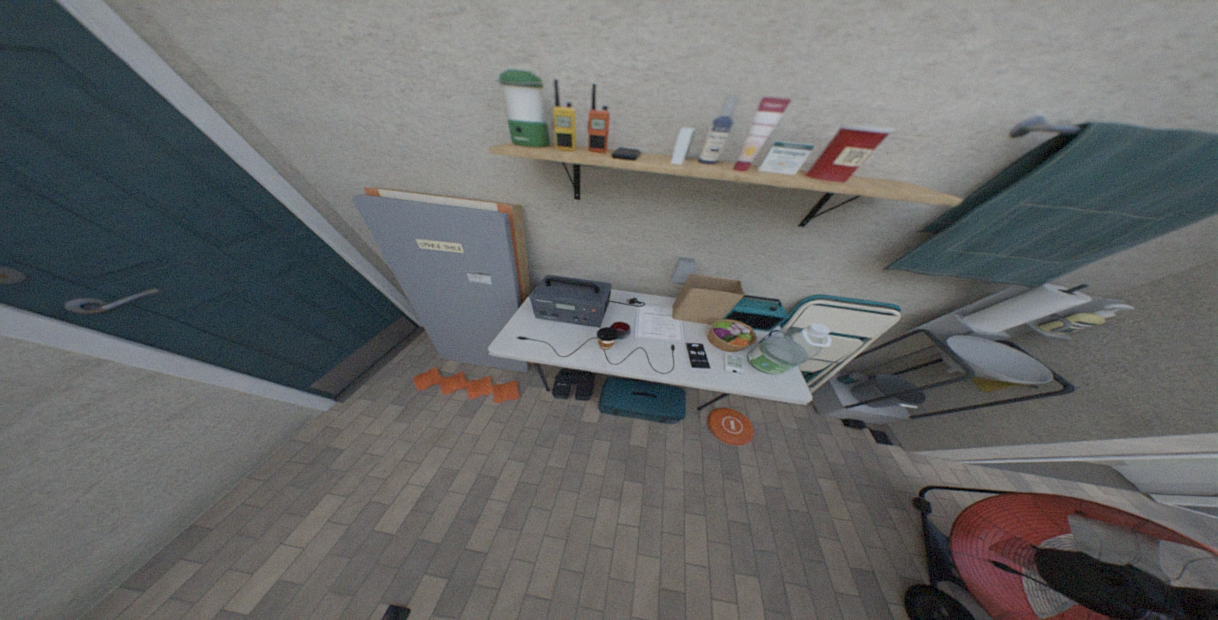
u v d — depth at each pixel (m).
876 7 0.492
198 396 0.917
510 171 0.885
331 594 0.876
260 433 1.115
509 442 1.297
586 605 0.900
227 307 0.934
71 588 0.772
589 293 0.961
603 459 1.269
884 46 0.531
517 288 1.149
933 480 1.312
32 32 0.558
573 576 0.952
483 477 1.172
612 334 0.889
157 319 0.798
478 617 0.862
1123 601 0.683
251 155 0.884
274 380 1.118
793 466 1.312
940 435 1.293
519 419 1.392
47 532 0.714
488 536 1.019
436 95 0.726
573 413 1.442
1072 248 0.739
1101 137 0.541
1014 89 0.553
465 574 0.935
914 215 0.805
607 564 0.984
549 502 1.119
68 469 0.720
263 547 0.949
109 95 0.649
